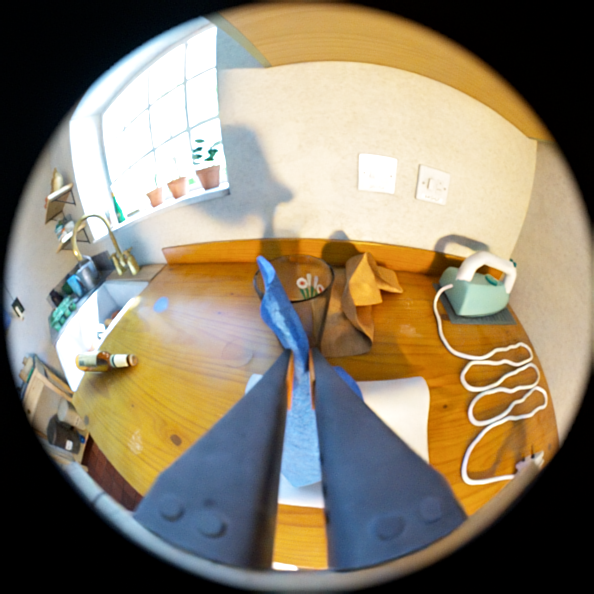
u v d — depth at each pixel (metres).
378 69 0.123
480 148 0.165
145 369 0.247
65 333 0.306
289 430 0.093
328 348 0.279
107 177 0.477
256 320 0.338
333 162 0.307
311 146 0.289
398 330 0.298
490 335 0.249
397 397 0.178
